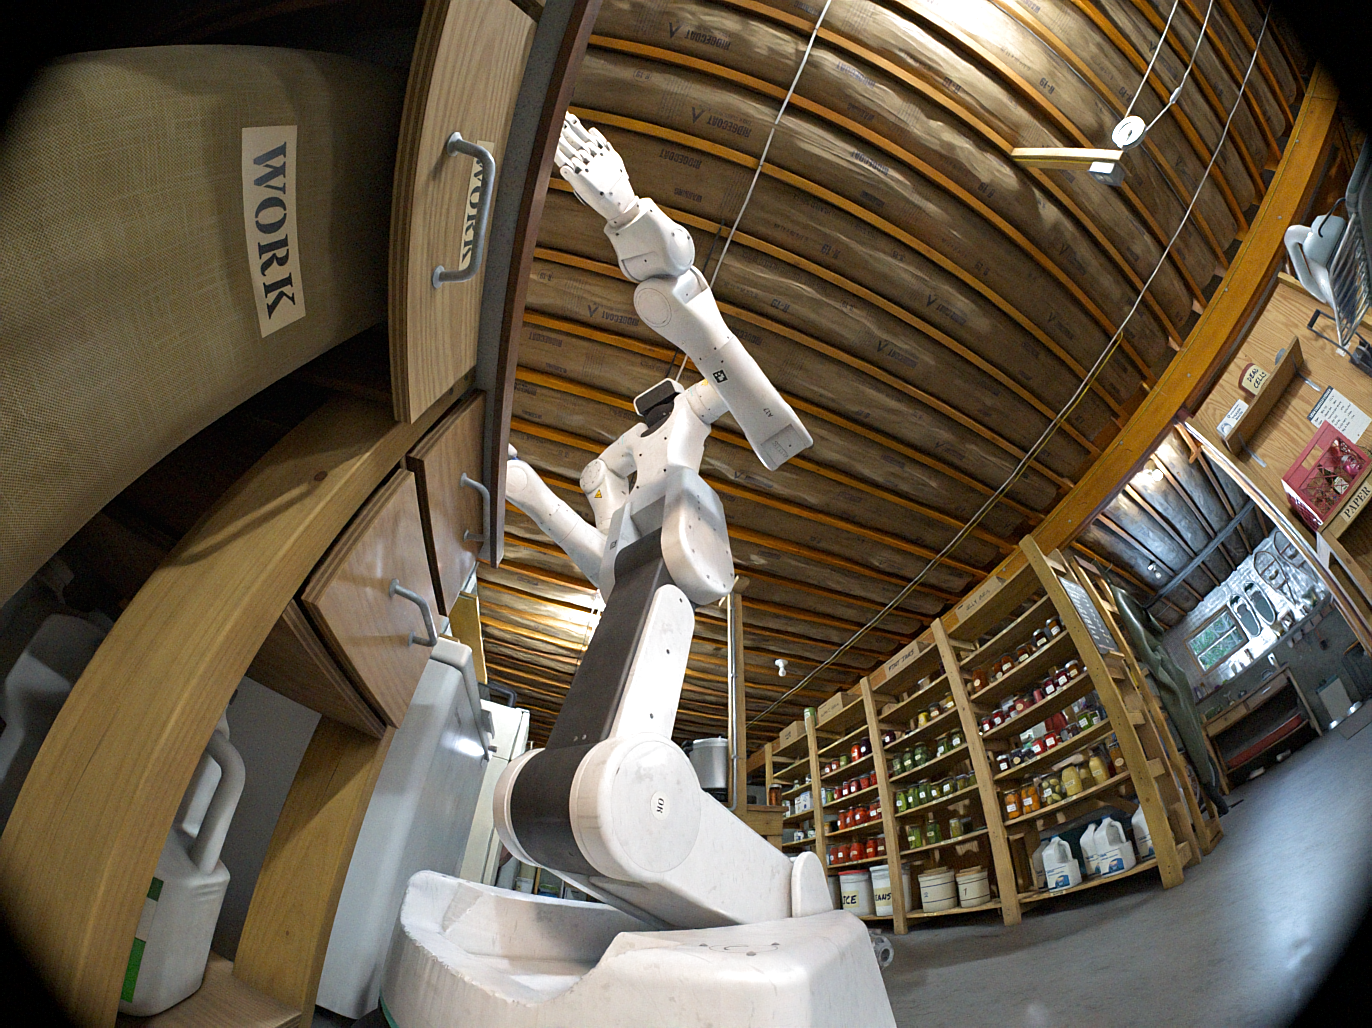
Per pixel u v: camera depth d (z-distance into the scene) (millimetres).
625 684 472
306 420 274
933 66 872
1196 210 818
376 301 255
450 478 425
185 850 136
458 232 257
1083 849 1163
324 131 129
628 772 355
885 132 1115
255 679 346
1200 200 783
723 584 688
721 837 404
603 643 566
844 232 1407
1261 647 1962
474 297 333
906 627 3164
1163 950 288
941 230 1332
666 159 1285
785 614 3089
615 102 1108
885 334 1675
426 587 428
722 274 1566
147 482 209
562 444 2214
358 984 326
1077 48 595
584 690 502
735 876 387
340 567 248
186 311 104
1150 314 1300
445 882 359
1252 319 1141
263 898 205
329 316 210
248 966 145
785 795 3780
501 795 399
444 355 320
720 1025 132
